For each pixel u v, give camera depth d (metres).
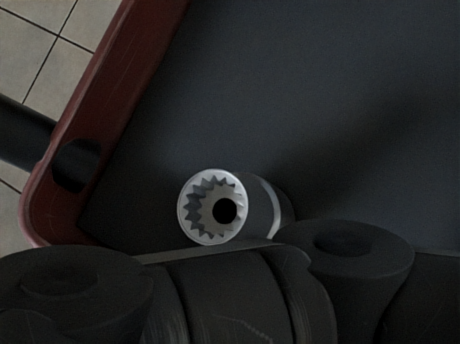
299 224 0.105
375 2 0.249
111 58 0.256
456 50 0.235
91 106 0.259
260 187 0.222
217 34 0.270
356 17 0.250
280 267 0.090
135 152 0.273
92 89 0.254
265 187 0.226
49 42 1.310
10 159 0.250
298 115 0.251
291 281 0.088
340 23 0.252
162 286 0.083
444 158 0.229
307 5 0.258
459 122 0.230
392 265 0.092
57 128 0.252
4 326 0.069
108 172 0.276
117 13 0.252
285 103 0.254
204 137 0.263
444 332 0.089
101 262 0.088
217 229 0.216
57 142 0.251
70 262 0.086
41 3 1.336
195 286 0.084
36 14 1.335
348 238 0.100
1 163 1.297
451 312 0.089
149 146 0.271
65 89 1.275
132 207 0.269
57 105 1.275
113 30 0.251
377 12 0.248
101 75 0.255
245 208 0.203
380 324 0.091
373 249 0.097
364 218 0.235
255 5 0.266
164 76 0.275
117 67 0.262
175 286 0.085
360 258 0.094
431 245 0.226
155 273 0.085
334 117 0.246
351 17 0.251
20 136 0.246
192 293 0.083
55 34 1.310
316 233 0.102
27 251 0.090
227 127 0.260
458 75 0.233
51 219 0.264
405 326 0.090
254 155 0.254
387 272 0.090
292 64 0.256
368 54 0.246
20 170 1.277
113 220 0.271
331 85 0.249
